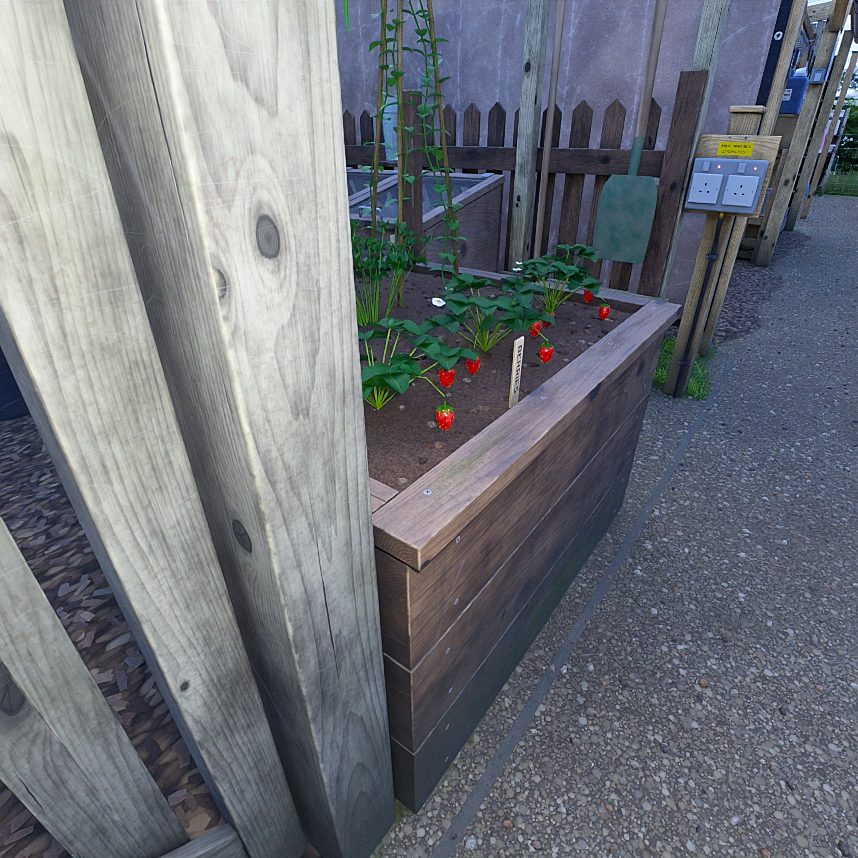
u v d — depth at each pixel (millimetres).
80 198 237
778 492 1400
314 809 585
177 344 301
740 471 1489
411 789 692
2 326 240
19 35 200
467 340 916
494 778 770
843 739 812
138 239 278
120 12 208
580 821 719
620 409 973
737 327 2637
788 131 3666
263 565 360
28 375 247
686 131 1506
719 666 934
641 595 1085
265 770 509
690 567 1155
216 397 297
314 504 361
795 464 1521
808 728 830
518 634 871
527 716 855
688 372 1856
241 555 380
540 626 993
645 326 935
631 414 1072
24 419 1762
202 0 204
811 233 5451
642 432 1688
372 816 640
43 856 673
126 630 1002
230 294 257
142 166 246
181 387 322
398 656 549
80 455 273
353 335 340
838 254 4428
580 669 933
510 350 875
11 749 320
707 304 1725
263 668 468
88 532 318
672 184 1587
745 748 804
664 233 1659
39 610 310
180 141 219
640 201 1606
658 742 815
